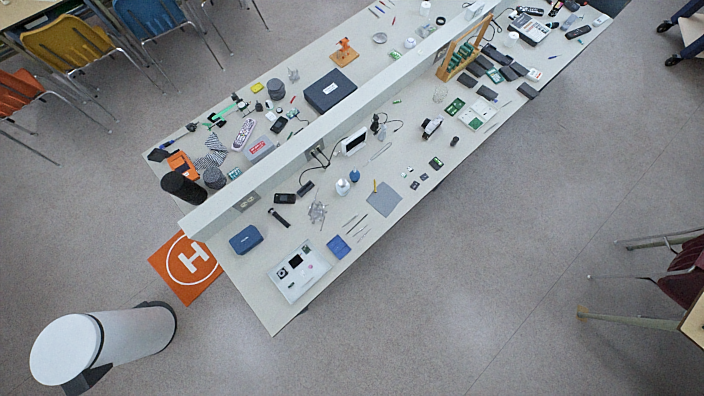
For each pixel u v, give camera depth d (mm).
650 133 2305
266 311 1142
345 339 1783
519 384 1695
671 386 1688
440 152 1395
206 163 1371
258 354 1755
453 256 1962
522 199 2108
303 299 1158
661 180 2158
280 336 1790
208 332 1800
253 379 1709
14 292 1889
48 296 1880
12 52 2153
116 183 2166
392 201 1305
